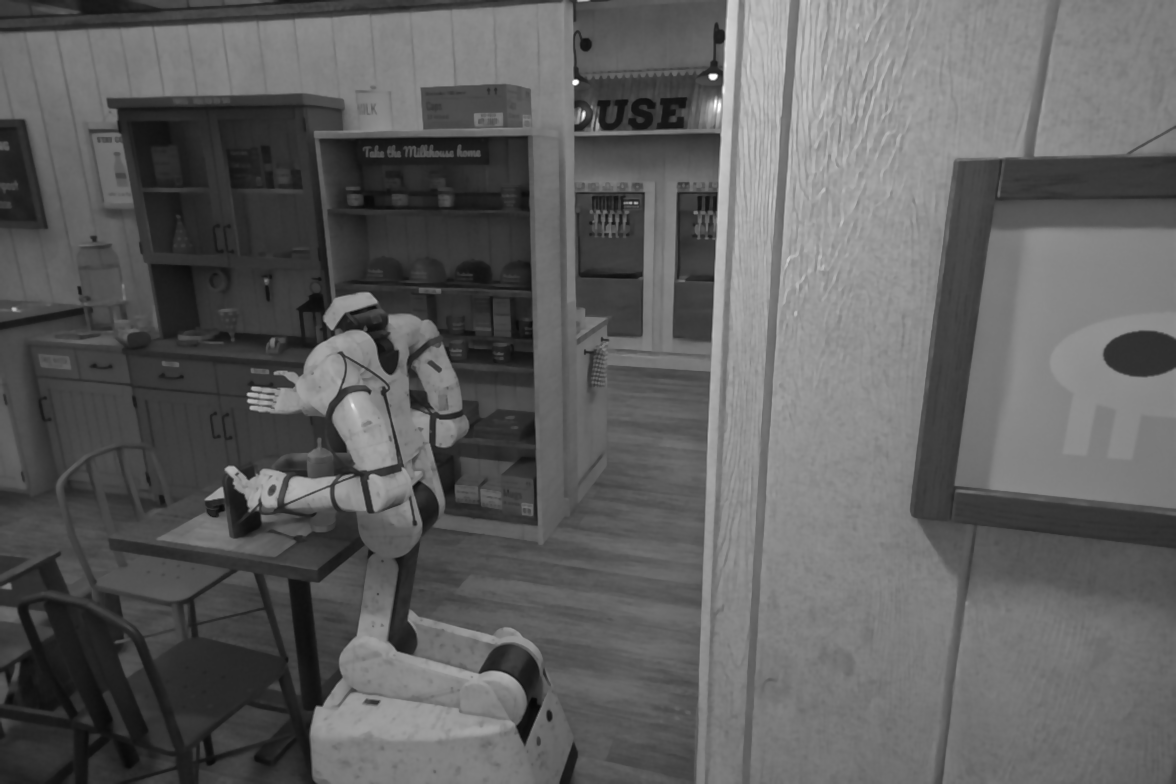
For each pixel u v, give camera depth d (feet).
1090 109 2.164
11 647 6.897
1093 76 2.143
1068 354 2.311
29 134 14.256
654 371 22.309
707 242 21.697
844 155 2.370
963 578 2.635
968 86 2.231
